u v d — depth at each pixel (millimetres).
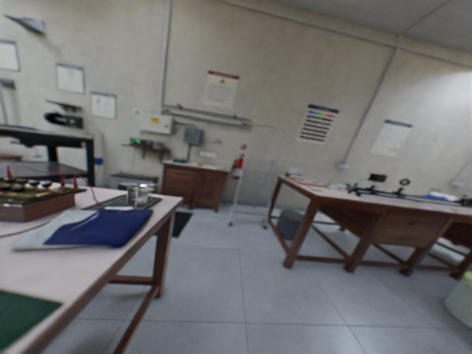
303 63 2007
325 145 2377
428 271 1469
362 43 1980
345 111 2235
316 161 2451
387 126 2343
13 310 200
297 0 1750
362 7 1719
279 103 2142
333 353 705
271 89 2080
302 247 1553
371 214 1234
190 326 726
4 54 1777
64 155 2174
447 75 2170
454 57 2103
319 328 804
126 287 866
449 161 2609
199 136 2111
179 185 1942
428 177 2682
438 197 1572
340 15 1846
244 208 2420
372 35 1959
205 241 1407
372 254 1624
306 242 1664
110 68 1889
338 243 1750
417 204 1245
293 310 880
